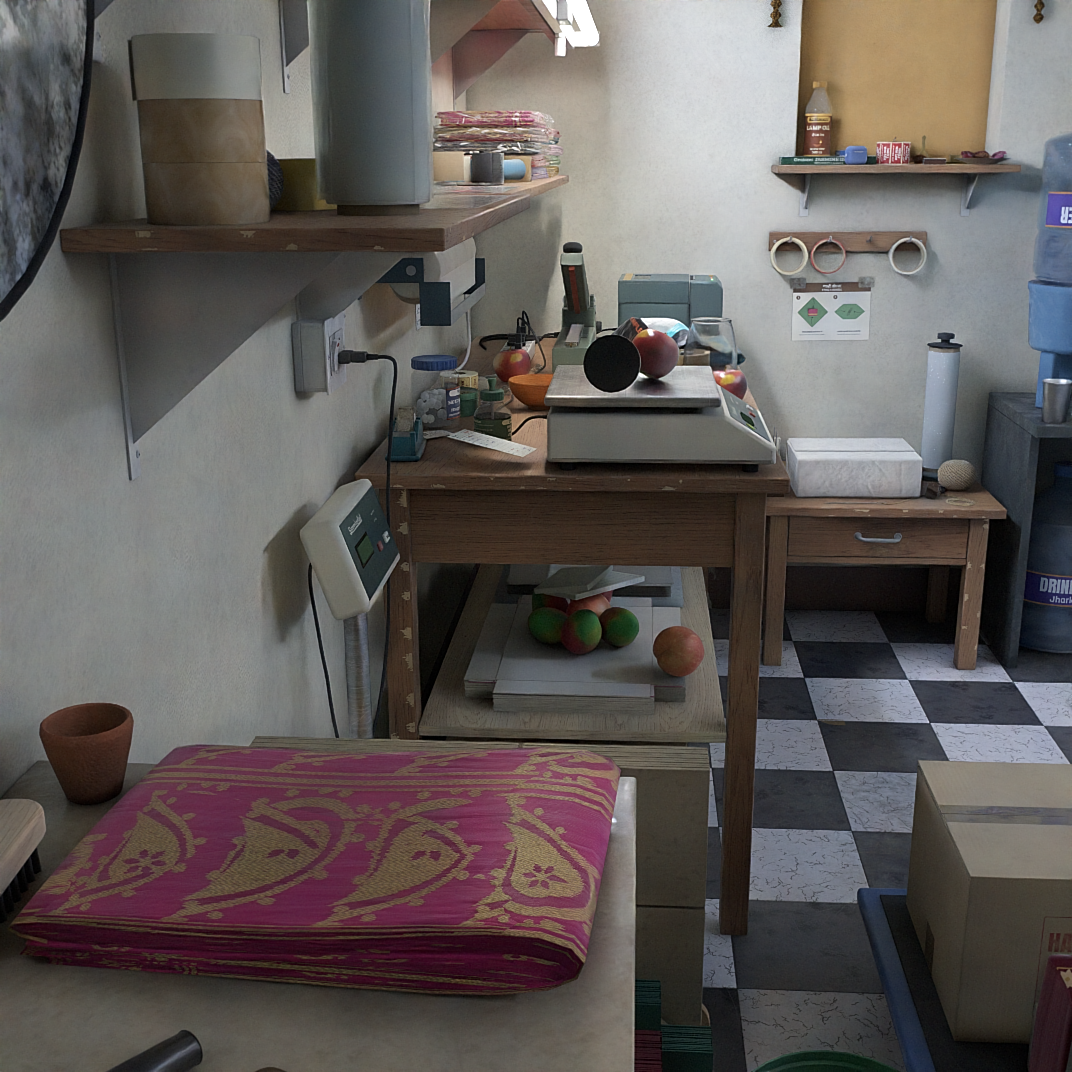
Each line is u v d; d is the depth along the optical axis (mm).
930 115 3364
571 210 3381
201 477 1340
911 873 1937
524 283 3442
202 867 762
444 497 1965
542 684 2144
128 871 759
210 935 707
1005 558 3255
